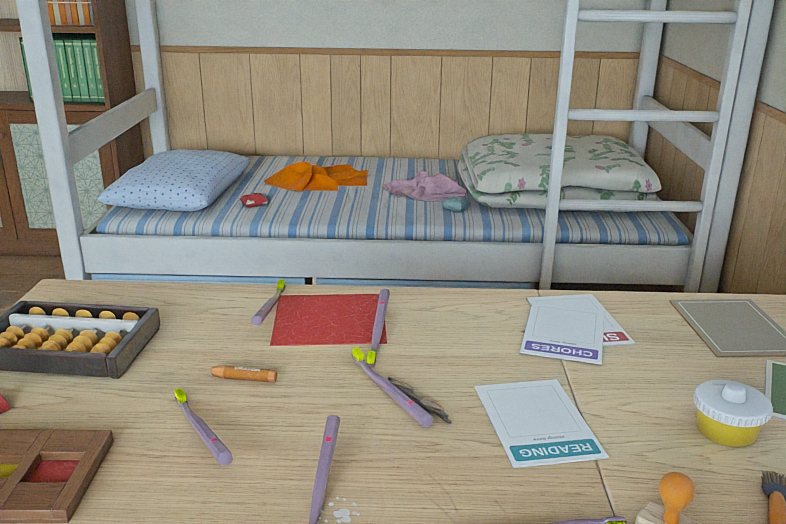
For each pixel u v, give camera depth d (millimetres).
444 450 804
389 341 1021
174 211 2517
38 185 3067
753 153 2179
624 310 1114
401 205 2585
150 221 2442
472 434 830
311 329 1049
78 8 2838
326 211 2534
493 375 944
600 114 2157
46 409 866
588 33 3048
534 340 1017
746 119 2172
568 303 1127
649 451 806
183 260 2414
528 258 2378
